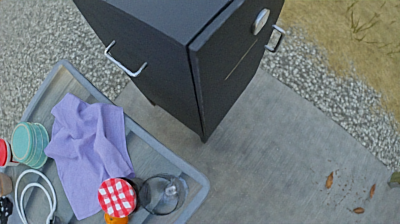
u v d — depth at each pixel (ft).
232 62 1.618
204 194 1.538
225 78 1.756
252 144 4.052
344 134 4.076
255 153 4.006
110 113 1.677
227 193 3.811
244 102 4.272
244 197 3.786
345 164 3.901
